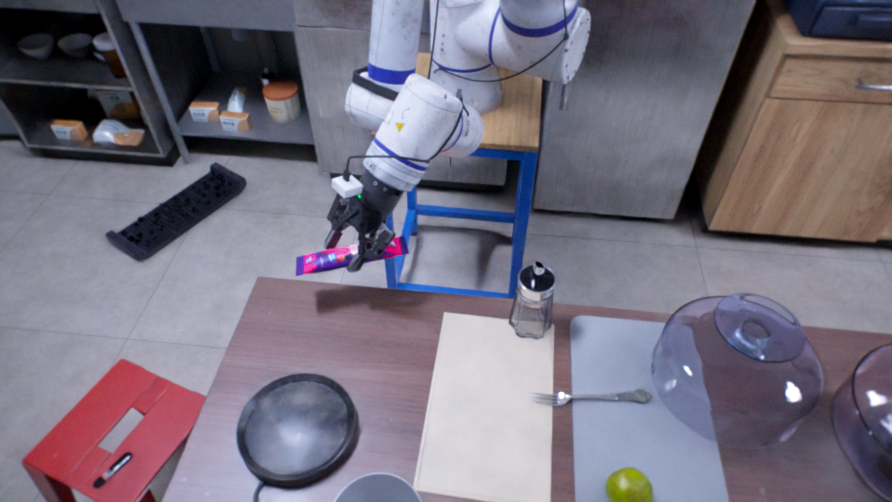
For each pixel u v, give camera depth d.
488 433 0.974
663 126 1.946
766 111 1.793
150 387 1.300
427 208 2.132
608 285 2.066
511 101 1.567
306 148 2.584
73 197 2.382
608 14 1.712
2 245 2.211
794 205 2.024
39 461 1.193
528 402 1.010
